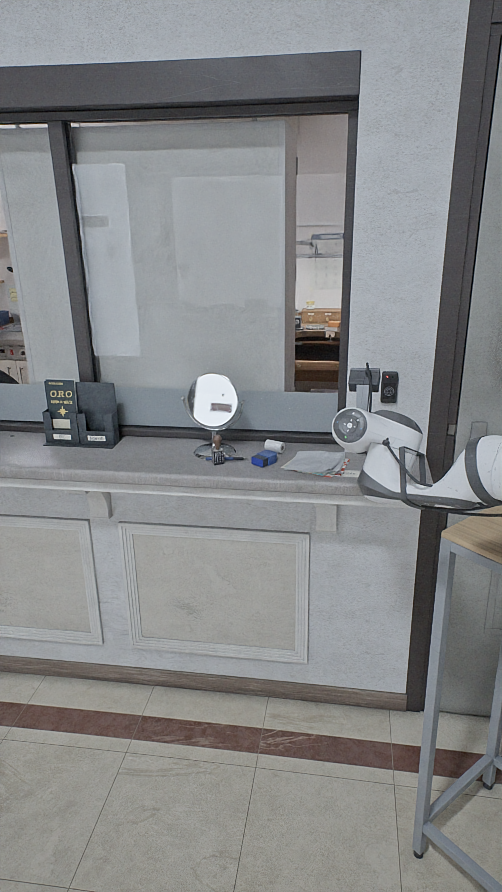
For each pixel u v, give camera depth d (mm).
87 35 1681
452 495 1111
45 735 2221
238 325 2061
